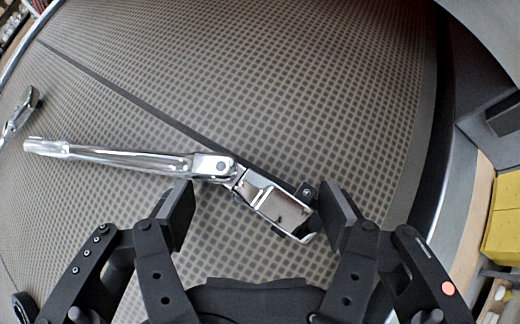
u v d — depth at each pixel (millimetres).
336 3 172
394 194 129
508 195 699
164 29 167
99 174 137
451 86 144
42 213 129
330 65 153
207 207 130
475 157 120
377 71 152
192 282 119
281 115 143
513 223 574
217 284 56
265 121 142
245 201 101
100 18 182
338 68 152
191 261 123
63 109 152
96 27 178
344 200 94
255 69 152
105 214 130
